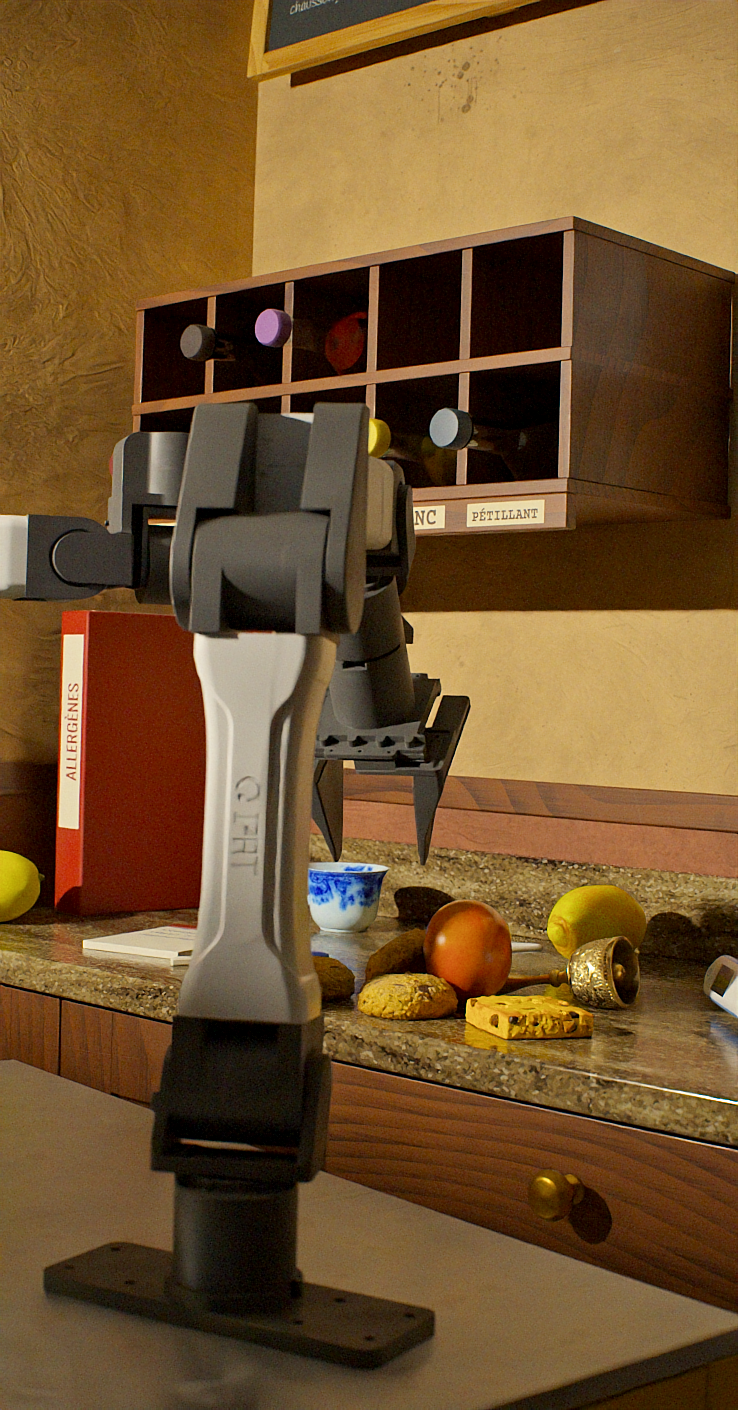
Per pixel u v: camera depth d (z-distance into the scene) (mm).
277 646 917
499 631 1877
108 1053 1533
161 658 1933
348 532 916
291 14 2015
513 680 1864
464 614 1910
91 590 1263
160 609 2057
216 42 2085
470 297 1576
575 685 1809
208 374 1810
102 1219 1067
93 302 1973
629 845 1760
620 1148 1171
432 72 1945
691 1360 886
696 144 1712
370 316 1658
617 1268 1171
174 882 1955
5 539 1244
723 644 1691
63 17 1927
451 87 1926
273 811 914
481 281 1584
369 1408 792
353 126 2027
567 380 1502
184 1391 805
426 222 1950
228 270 2112
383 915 1949
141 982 1489
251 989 908
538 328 1643
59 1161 1194
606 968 1387
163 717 1938
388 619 1215
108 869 1895
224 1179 902
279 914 910
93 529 1262
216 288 1800
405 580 1262
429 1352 864
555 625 1827
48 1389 800
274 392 1741
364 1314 887
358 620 954
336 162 2045
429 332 1703
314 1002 931
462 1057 1251
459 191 1918
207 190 2085
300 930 930
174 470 1284
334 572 911
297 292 1731
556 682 1826
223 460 946
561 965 1634
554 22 1830
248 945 910
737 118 1680
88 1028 1552
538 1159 1217
